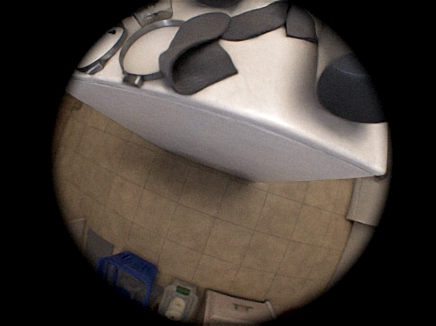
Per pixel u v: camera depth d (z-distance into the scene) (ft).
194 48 0.503
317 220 3.451
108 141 3.890
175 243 3.427
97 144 3.885
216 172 3.703
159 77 0.532
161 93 0.552
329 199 3.531
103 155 3.824
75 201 3.604
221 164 2.221
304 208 3.515
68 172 3.758
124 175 3.722
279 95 0.519
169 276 3.271
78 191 3.655
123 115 1.206
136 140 3.874
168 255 3.373
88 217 3.527
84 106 4.132
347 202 3.497
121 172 3.736
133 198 3.620
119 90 0.641
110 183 3.690
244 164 1.508
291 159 0.795
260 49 0.558
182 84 0.505
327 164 0.650
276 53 0.554
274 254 3.341
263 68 0.540
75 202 3.598
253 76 0.534
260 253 3.356
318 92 0.463
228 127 0.678
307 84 0.528
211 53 0.498
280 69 0.539
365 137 0.489
